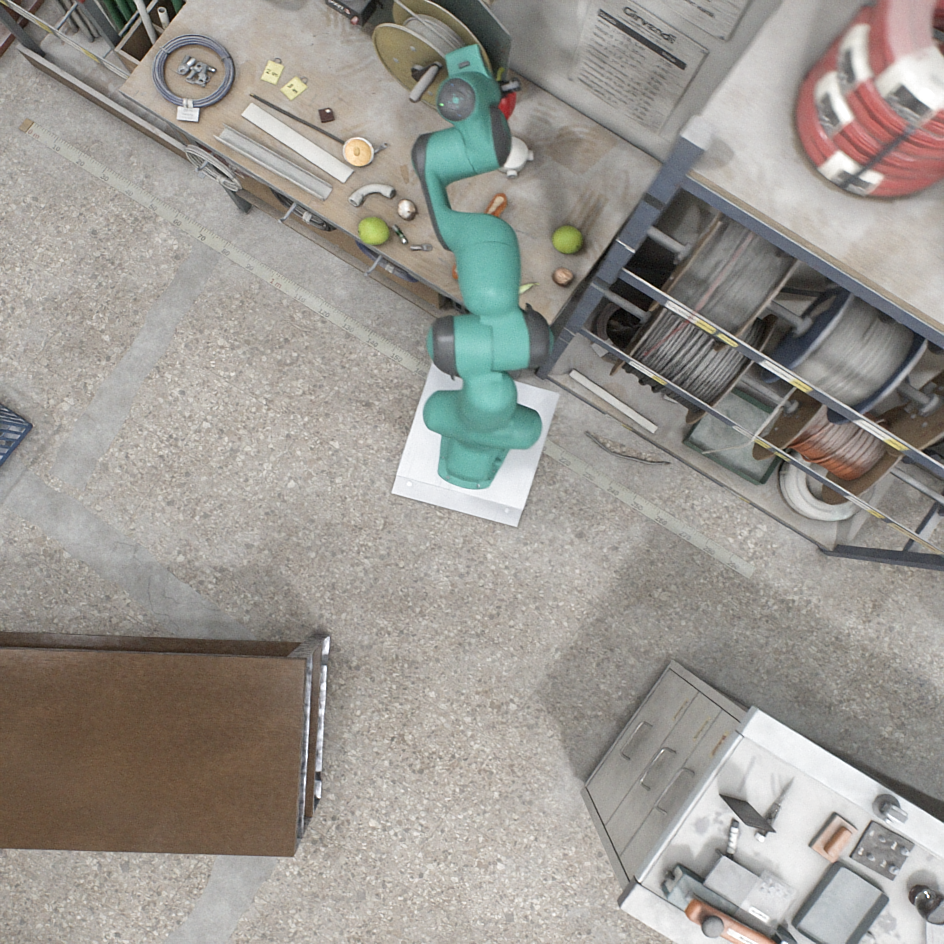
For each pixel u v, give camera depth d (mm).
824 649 2733
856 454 2132
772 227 1040
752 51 1028
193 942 2641
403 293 2572
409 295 2572
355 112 1893
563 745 2697
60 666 2228
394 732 2683
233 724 2235
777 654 2728
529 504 2723
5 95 2724
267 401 2711
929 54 802
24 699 2222
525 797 2687
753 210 1028
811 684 2727
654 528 2731
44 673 2226
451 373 1376
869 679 2733
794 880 1907
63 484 2683
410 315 2735
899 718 2731
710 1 1357
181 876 2648
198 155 2088
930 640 2744
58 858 2639
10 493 2677
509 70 1907
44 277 2705
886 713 2731
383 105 1896
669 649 2718
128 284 2712
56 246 2710
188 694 2234
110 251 2715
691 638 2722
